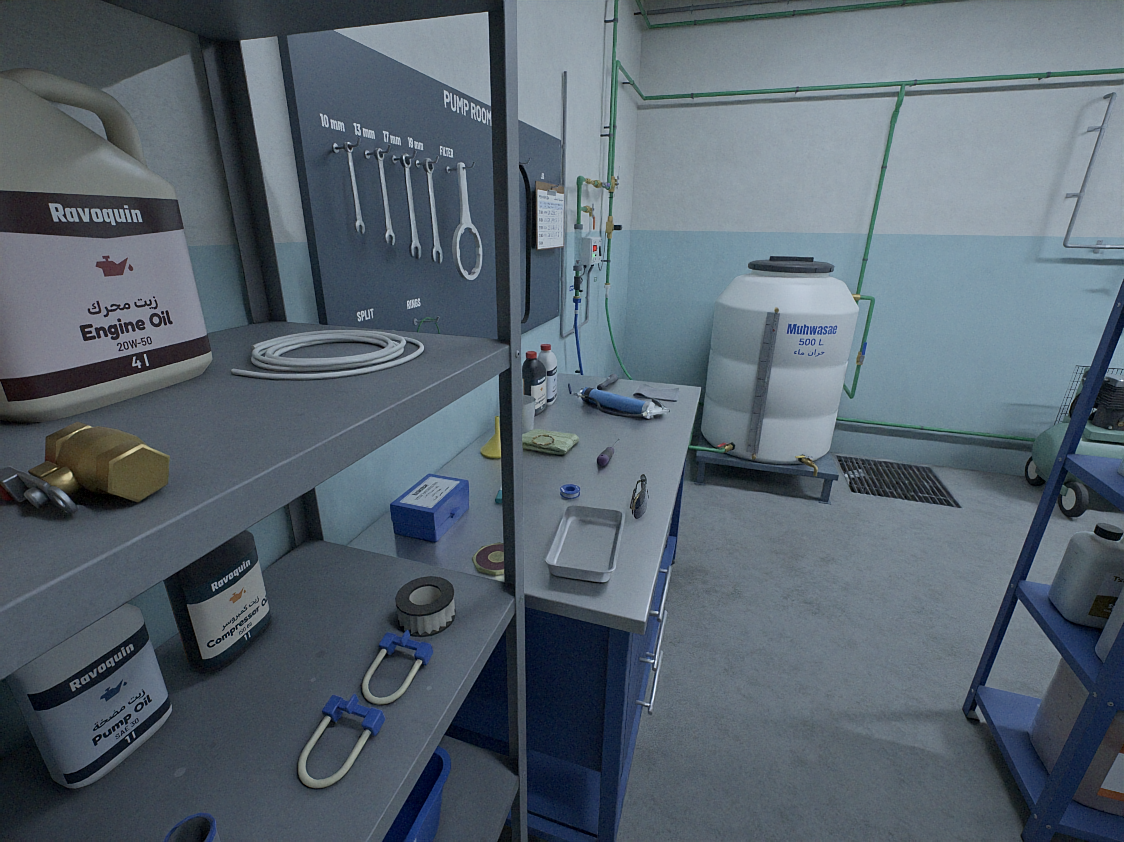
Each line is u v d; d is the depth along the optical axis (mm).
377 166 1065
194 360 537
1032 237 3043
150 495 312
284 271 900
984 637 2088
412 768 588
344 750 604
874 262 3327
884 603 2270
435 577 834
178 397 485
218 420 430
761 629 2115
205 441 389
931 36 2897
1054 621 1412
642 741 1650
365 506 1192
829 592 2334
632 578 1029
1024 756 1492
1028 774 1443
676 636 2074
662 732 1681
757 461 3146
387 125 1079
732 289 3089
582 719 1142
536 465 1505
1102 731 1213
